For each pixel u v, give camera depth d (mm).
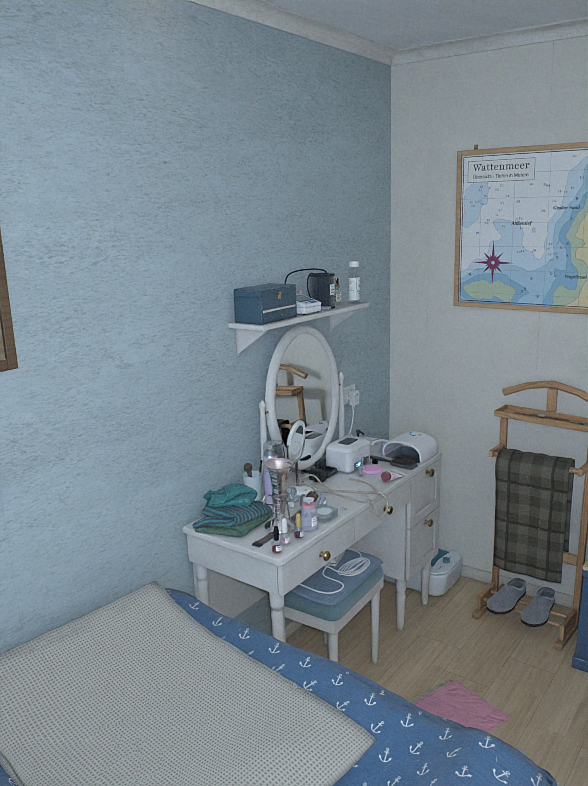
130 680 1763
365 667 2726
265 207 2465
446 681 2622
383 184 3117
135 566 2176
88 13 1774
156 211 2057
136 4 1893
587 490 2762
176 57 2037
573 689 2553
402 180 3131
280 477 2207
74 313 1869
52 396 1846
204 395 2335
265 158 2430
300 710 1635
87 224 1864
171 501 2271
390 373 3400
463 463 3268
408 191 3126
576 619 2911
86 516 1992
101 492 2026
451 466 3311
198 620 2004
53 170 1757
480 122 2859
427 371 3275
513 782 1349
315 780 1445
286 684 1732
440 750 1475
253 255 2447
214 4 2117
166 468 2233
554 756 2235
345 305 2749
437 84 2932
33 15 1651
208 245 2256
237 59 2248
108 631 1877
